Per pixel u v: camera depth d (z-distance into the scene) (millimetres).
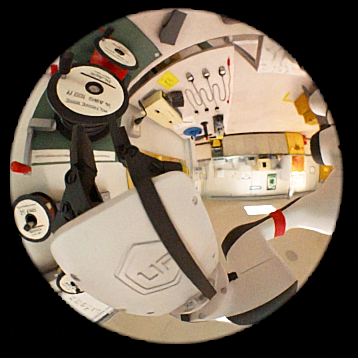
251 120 1300
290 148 1081
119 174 319
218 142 2641
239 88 591
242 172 2677
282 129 1090
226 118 516
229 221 1714
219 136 715
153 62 123
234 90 659
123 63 62
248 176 2555
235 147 2248
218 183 3245
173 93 288
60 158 59
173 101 284
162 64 278
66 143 66
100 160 138
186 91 292
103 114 75
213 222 1847
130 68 82
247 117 1236
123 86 89
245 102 825
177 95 277
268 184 2089
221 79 189
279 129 1167
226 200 3066
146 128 464
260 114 973
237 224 1503
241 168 2606
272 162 1924
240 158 2589
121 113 103
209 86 243
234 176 2858
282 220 66
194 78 209
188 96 329
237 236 106
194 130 760
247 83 453
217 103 364
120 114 102
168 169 69
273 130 1360
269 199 2021
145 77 293
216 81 207
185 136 936
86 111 52
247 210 1926
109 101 77
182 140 1008
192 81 220
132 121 323
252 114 1076
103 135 133
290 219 55
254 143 1874
